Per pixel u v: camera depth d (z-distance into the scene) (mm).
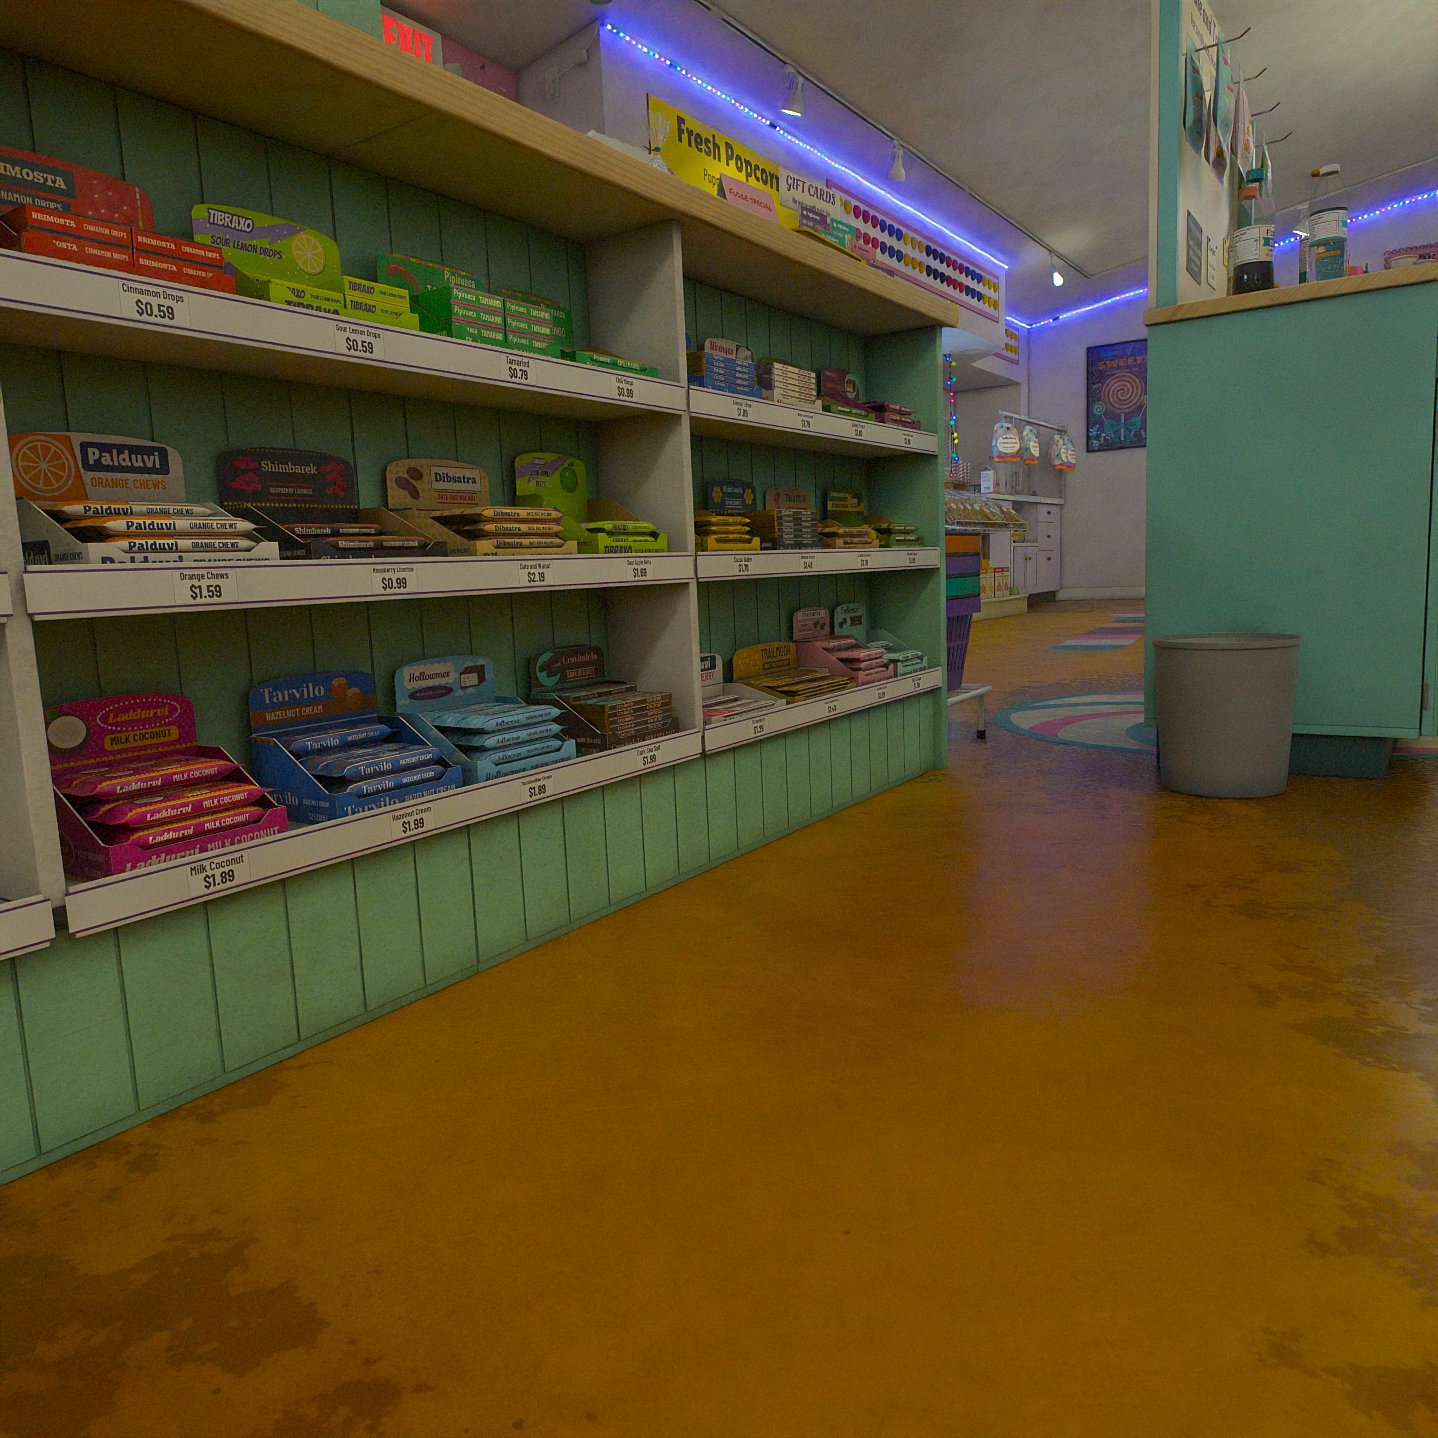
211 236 997
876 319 2011
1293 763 2011
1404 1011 979
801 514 1711
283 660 1115
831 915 1319
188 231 1014
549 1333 612
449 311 1106
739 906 1370
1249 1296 617
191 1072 906
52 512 874
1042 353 9831
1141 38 5090
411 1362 594
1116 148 6292
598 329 1475
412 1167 792
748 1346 595
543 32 4242
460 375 1096
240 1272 679
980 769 2188
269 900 960
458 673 1291
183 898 875
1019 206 6928
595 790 1324
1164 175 1982
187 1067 903
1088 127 5948
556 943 1262
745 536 1578
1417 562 1842
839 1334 601
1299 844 1539
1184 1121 808
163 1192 774
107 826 884
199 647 1039
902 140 5705
